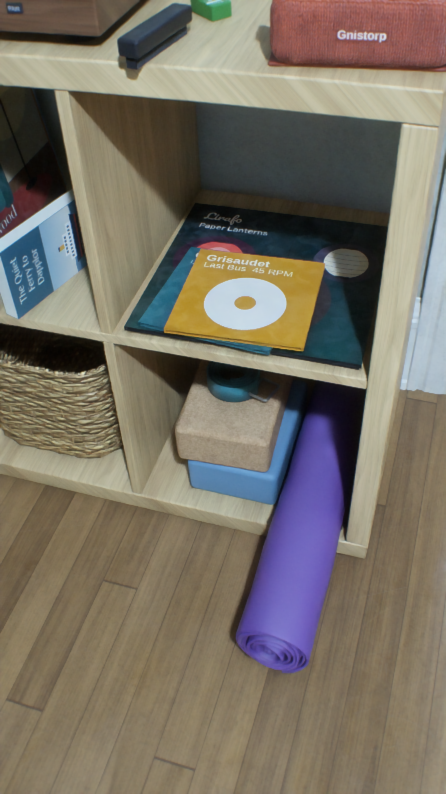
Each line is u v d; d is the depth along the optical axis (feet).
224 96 2.401
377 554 3.971
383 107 2.274
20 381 3.880
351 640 3.640
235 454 3.852
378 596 3.799
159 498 4.141
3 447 4.443
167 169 3.619
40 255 3.402
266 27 2.590
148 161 3.373
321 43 2.240
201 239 3.759
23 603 3.848
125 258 3.331
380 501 4.208
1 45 2.580
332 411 4.150
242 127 3.956
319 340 3.202
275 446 4.044
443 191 3.800
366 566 3.924
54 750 3.325
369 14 2.162
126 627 3.735
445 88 2.211
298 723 3.371
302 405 4.321
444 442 4.487
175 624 3.737
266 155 4.029
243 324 3.230
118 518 4.198
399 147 2.349
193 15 2.702
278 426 4.007
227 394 3.898
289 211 3.982
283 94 2.339
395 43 2.205
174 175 3.727
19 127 3.750
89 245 3.017
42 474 4.309
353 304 3.360
